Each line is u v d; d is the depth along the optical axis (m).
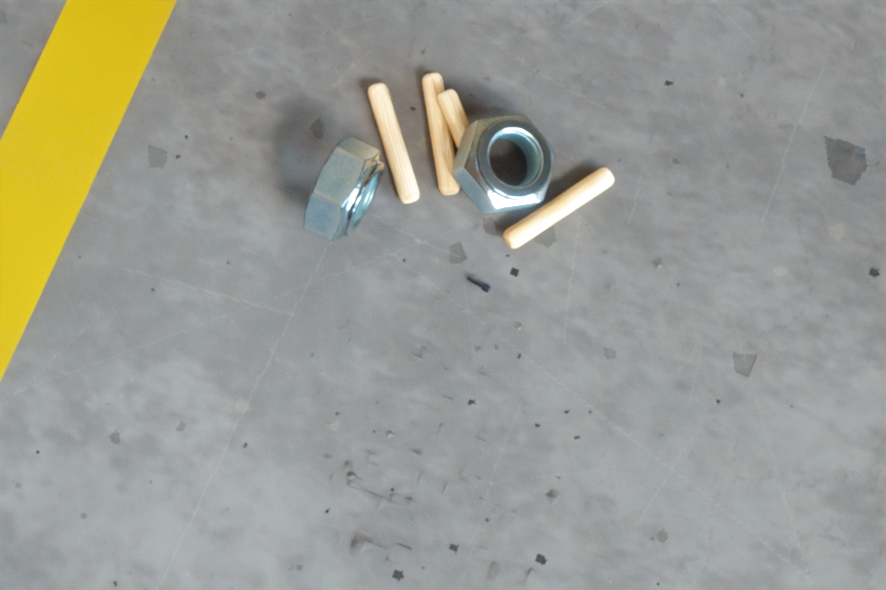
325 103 0.832
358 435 0.799
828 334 0.809
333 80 0.834
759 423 0.800
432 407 0.802
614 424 0.800
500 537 0.789
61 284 0.813
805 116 0.831
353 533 0.790
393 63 0.836
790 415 0.801
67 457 0.797
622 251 0.817
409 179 0.814
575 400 0.802
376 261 0.816
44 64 0.835
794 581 0.785
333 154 0.782
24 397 0.802
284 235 0.818
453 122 0.814
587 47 0.838
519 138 0.807
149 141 0.828
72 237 0.818
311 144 0.828
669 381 0.804
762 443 0.798
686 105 0.832
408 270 0.815
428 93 0.824
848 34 0.839
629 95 0.833
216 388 0.803
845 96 0.833
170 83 0.834
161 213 0.821
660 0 0.843
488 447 0.798
